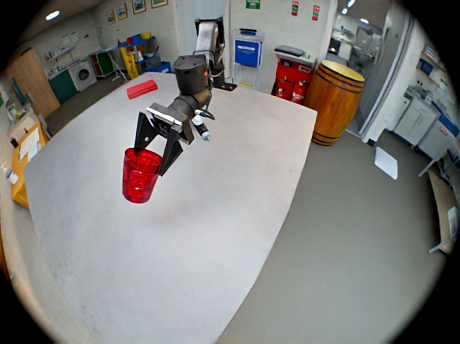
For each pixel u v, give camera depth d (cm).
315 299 84.6
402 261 84.3
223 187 44.8
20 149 79.3
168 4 186.5
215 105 70.5
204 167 49.1
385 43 119.8
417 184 136.7
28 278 28.8
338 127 149.6
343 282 88.6
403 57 85.2
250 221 38.7
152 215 39.5
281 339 68.9
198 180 46.3
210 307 26.4
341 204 131.7
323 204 133.3
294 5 122.8
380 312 62.1
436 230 88.2
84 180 46.1
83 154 54.1
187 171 48.2
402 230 103.9
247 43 179.1
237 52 195.9
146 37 230.8
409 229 102.3
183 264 32.3
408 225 105.4
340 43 528.9
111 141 58.0
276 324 76.8
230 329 76.6
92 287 26.0
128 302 25.5
